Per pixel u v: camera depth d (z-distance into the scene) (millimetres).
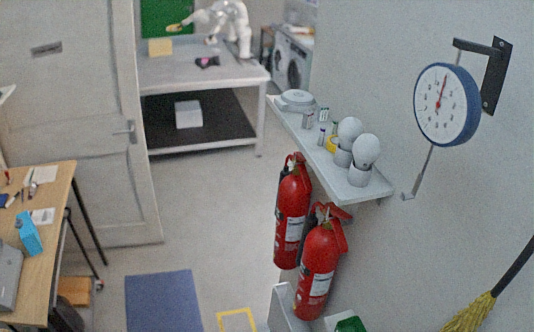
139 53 3399
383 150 703
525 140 333
